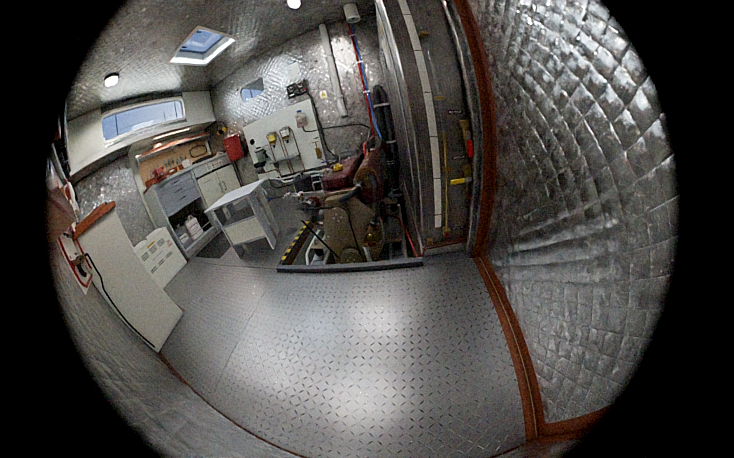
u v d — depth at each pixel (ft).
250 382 1.290
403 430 0.781
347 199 2.883
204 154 6.517
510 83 1.014
